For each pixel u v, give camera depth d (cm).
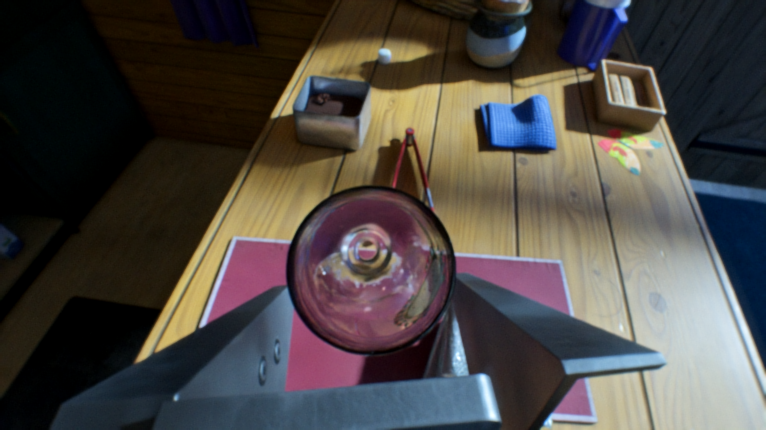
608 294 51.9
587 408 42.8
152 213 173.6
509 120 71.2
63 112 148.3
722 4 131.8
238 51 156.9
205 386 7.6
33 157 139.4
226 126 190.2
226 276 50.6
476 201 60.7
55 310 144.8
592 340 7.9
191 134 198.2
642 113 70.2
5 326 140.3
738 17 134.0
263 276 50.8
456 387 6.2
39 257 152.4
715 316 50.6
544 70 83.8
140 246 163.1
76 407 6.4
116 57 168.0
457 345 40.1
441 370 39.4
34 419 122.7
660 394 44.4
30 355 134.7
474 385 6.2
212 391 7.9
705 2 132.2
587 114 75.2
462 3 92.2
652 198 62.7
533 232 57.6
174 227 169.6
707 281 53.8
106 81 165.5
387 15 95.5
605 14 76.5
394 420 5.8
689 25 138.6
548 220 59.0
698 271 54.7
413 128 70.4
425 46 87.5
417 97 76.0
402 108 73.8
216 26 144.0
